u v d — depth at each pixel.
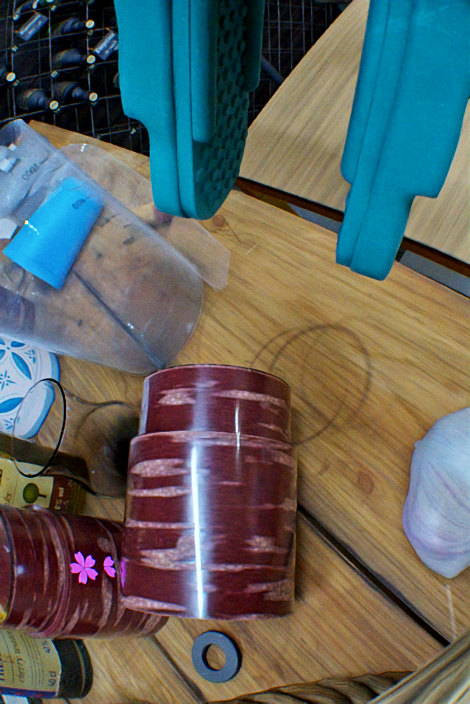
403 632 0.192
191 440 0.205
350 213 0.085
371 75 0.063
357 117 0.070
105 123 1.399
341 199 0.567
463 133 0.491
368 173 0.077
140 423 0.233
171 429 0.214
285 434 0.230
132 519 0.206
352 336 0.266
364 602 0.210
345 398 0.256
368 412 0.245
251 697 0.109
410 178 0.073
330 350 0.271
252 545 0.193
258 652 0.230
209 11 0.064
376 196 0.079
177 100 0.079
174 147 0.088
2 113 1.191
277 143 0.673
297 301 0.297
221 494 0.197
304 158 0.629
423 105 0.062
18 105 1.164
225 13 0.074
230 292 0.333
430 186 0.073
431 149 0.068
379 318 0.259
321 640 0.214
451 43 0.052
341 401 0.257
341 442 0.248
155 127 0.084
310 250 0.304
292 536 0.213
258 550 0.193
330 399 0.261
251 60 0.090
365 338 0.261
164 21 0.065
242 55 0.089
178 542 0.189
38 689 0.247
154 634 0.272
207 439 0.205
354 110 0.070
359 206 0.083
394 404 0.238
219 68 0.083
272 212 0.336
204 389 0.217
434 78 0.058
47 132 0.728
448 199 0.479
